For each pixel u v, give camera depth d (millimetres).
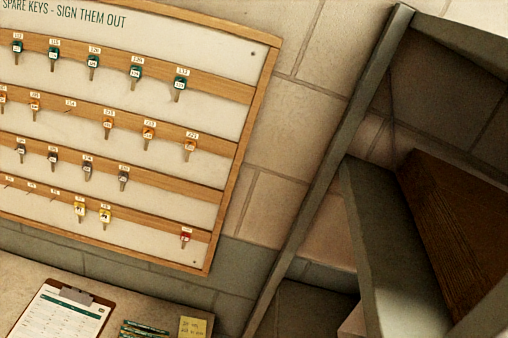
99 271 956
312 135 678
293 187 759
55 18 500
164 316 977
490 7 483
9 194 761
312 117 653
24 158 695
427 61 564
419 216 567
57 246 897
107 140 672
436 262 481
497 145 661
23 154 672
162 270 942
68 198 758
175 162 707
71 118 636
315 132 673
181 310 1012
